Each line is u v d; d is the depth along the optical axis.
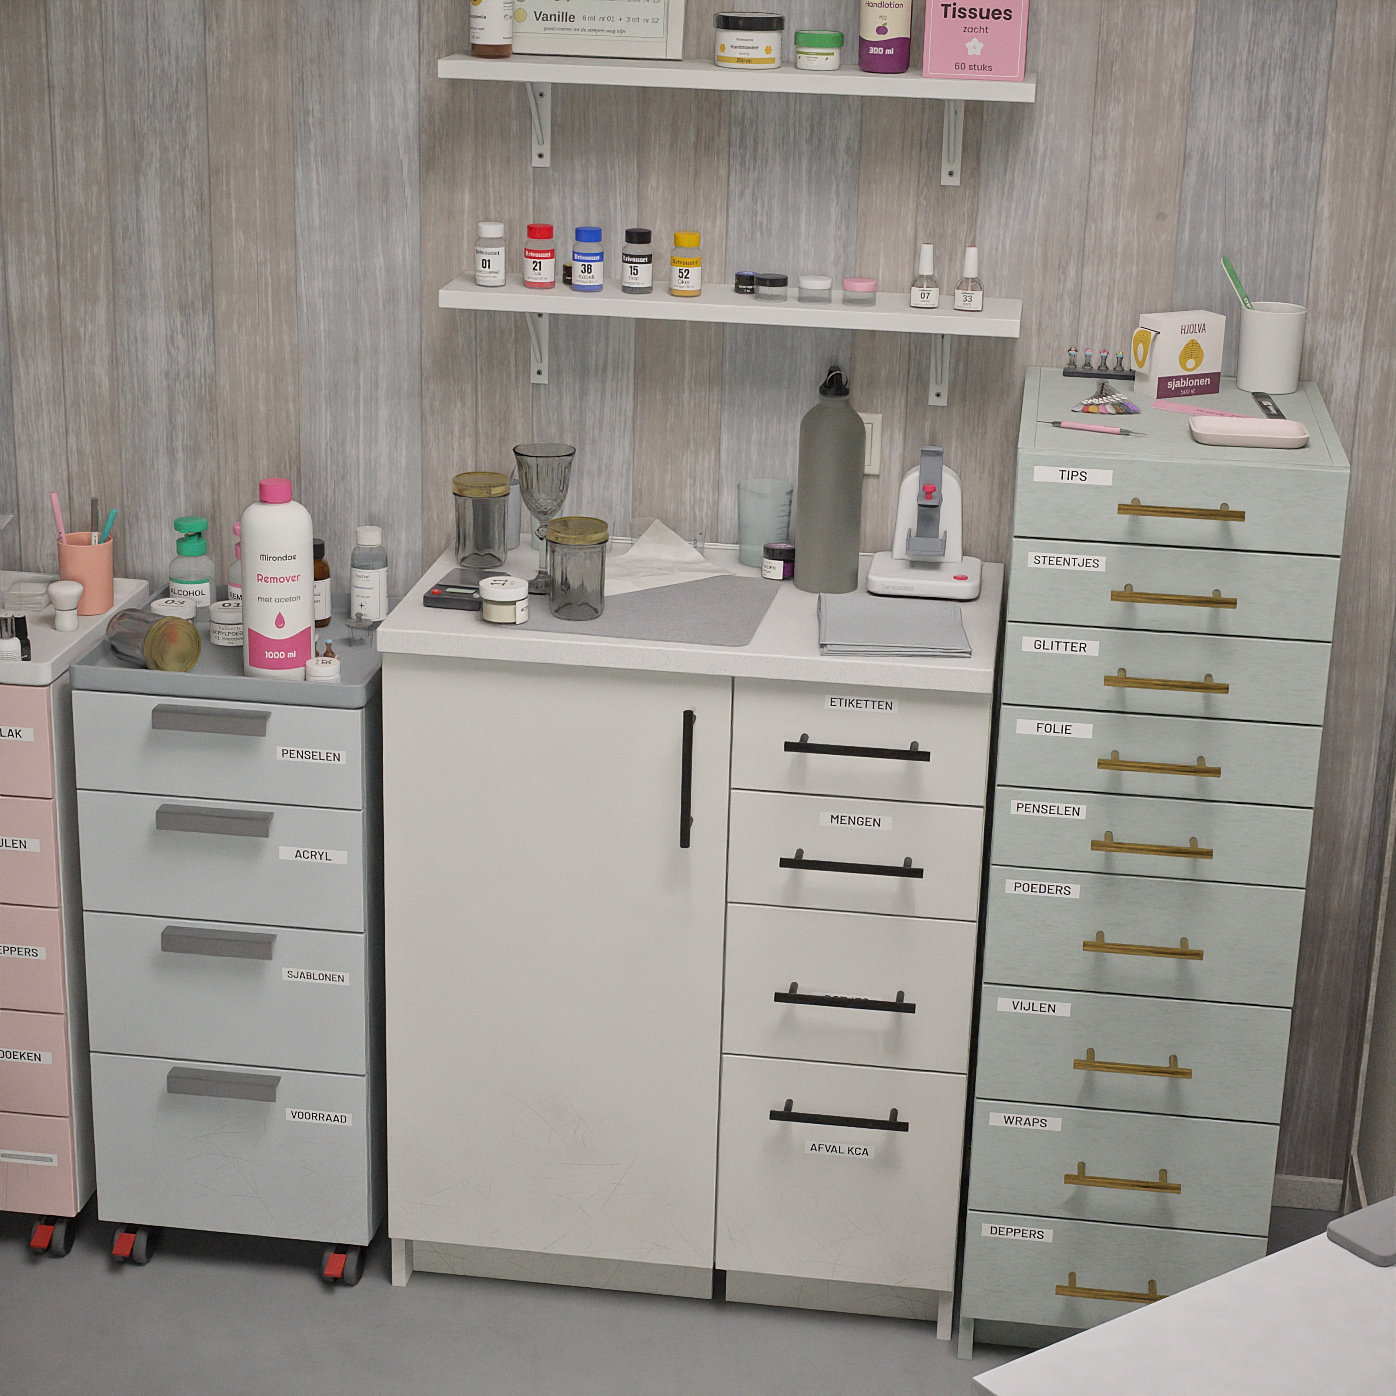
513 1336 3.303
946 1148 3.216
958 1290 3.435
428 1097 3.292
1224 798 2.987
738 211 3.350
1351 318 3.288
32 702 3.200
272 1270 3.436
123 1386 3.176
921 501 3.254
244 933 3.252
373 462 3.521
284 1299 3.370
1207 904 3.030
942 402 3.387
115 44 3.393
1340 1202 3.550
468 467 3.505
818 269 3.359
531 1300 3.384
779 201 3.339
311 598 3.186
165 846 3.236
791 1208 3.271
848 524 3.248
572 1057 3.247
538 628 3.094
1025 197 3.296
